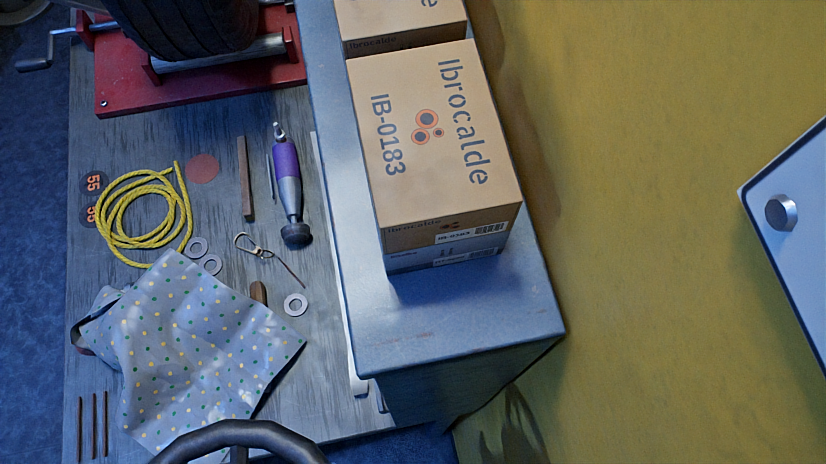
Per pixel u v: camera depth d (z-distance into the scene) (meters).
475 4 0.481
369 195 0.432
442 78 0.362
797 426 0.186
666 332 0.260
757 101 0.176
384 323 0.395
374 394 0.930
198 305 0.923
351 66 0.366
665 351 0.265
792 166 0.160
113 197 1.060
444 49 0.370
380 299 0.401
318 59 0.479
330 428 0.911
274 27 1.187
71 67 1.178
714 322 0.221
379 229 0.327
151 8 0.800
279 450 0.363
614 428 0.349
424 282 0.406
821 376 0.171
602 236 0.311
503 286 0.404
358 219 0.424
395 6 0.384
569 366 0.414
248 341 0.937
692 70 0.205
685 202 0.225
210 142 1.109
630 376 0.310
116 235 1.030
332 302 0.988
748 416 0.211
